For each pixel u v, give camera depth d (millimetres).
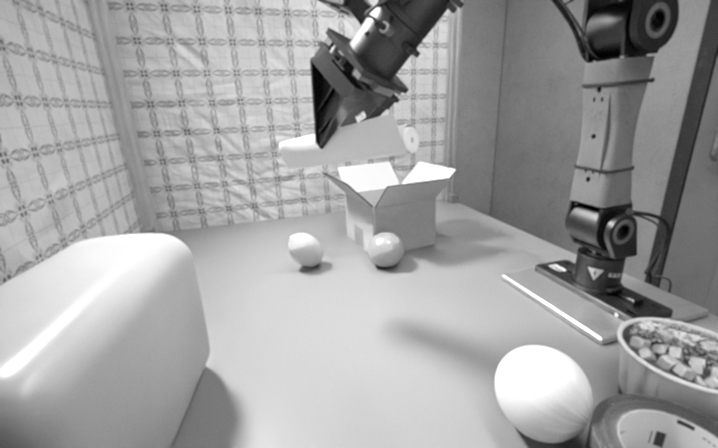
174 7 831
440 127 1117
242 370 438
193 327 379
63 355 205
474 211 1051
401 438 341
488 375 416
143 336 274
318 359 452
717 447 277
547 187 1462
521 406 309
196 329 387
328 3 403
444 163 1148
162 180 928
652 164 1062
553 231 1460
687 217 986
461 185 1751
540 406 300
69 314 233
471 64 1585
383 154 391
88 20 753
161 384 298
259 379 422
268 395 398
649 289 570
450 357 448
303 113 983
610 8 440
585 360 434
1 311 237
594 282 541
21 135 489
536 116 1472
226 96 916
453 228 913
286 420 365
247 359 457
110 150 781
